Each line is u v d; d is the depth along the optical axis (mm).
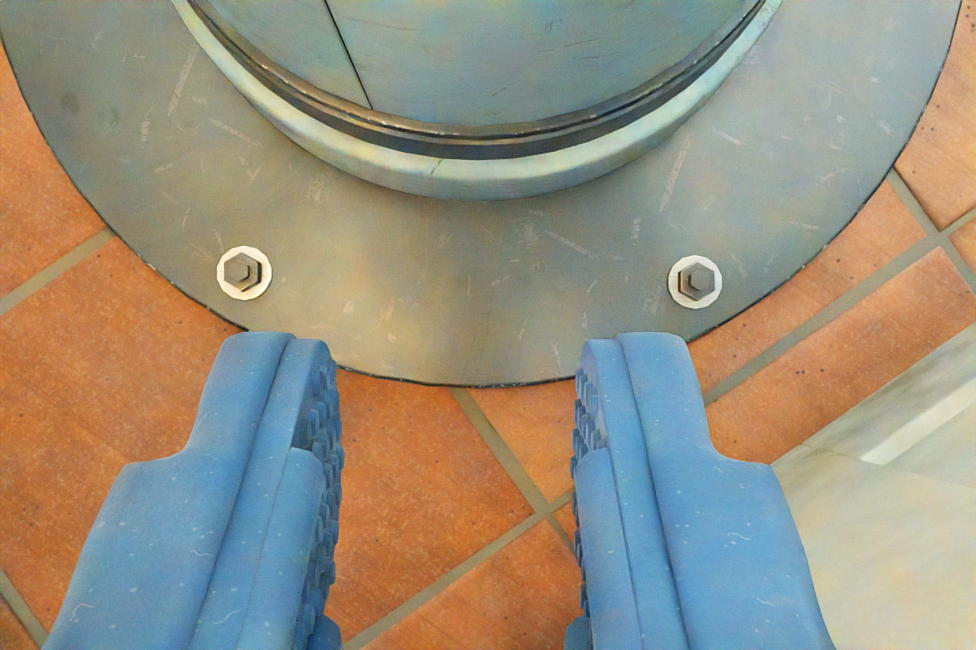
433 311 482
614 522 82
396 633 528
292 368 100
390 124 390
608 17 286
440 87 340
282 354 103
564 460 530
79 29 483
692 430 92
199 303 483
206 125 483
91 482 529
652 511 83
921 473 344
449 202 483
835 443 411
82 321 530
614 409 95
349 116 394
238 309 482
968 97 534
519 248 483
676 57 379
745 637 71
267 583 76
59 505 529
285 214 483
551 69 325
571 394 531
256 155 483
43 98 483
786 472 417
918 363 441
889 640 237
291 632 76
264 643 72
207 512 81
